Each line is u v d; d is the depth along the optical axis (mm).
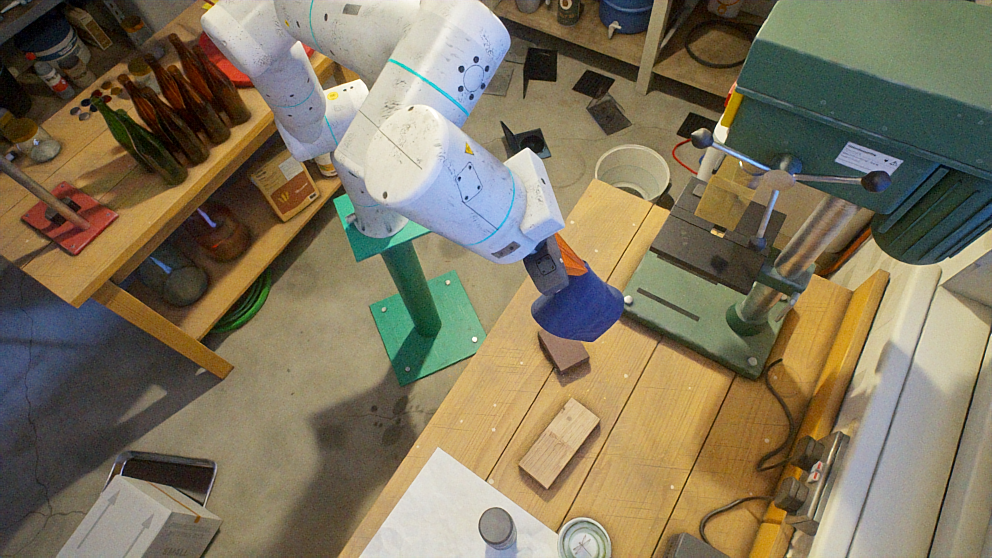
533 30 2983
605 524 1037
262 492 1979
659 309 1189
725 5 2637
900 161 647
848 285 1390
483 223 546
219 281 2156
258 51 784
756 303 1065
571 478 1078
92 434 2118
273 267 2406
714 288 1203
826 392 1044
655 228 1322
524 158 601
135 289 2164
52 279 1487
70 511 1995
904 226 727
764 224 781
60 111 1776
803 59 594
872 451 784
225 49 784
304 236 2470
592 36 2687
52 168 1668
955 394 812
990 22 589
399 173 486
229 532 1926
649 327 1209
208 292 2137
